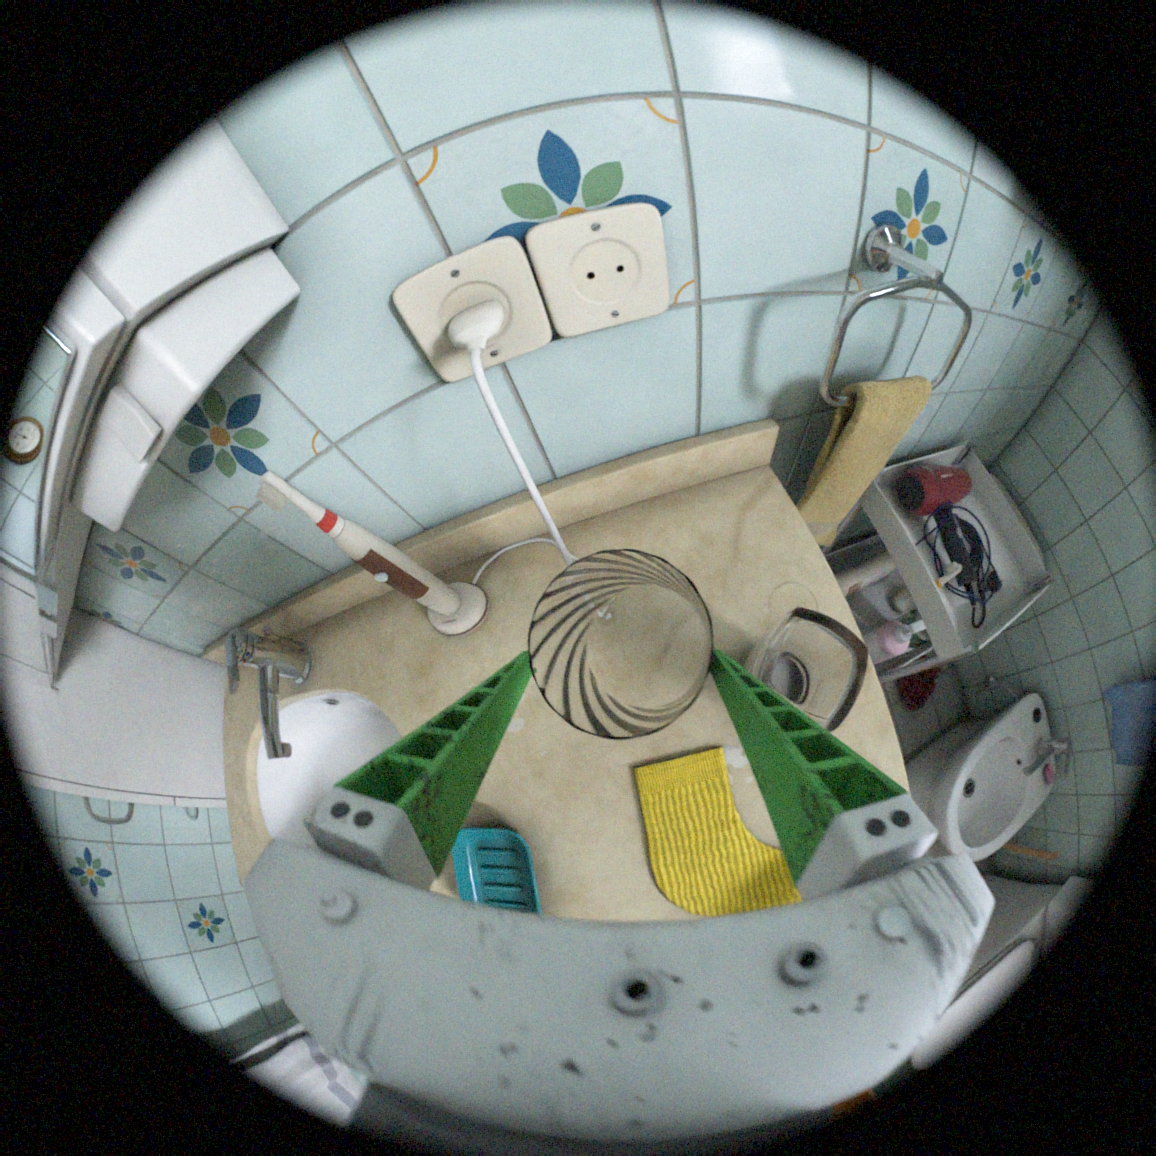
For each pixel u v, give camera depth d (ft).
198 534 0.735
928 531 1.286
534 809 0.893
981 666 2.188
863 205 0.324
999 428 1.174
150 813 0.921
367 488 0.898
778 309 0.640
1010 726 1.344
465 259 0.434
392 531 1.099
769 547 1.040
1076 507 0.814
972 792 1.524
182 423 0.438
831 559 2.339
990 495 1.133
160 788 0.799
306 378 0.541
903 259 0.372
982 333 0.571
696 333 0.710
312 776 1.545
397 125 0.175
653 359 0.763
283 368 0.493
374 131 0.169
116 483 0.189
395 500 0.978
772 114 0.185
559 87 0.172
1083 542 0.795
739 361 0.794
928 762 2.106
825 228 0.411
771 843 0.705
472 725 0.303
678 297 0.610
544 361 0.715
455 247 0.425
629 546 1.156
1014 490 1.457
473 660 1.123
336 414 0.655
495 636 1.139
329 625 1.351
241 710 1.322
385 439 0.776
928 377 0.836
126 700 0.781
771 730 0.268
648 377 0.813
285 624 1.303
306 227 0.272
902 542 1.205
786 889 0.586
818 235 0.433
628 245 0.467
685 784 0.822
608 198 0.389
